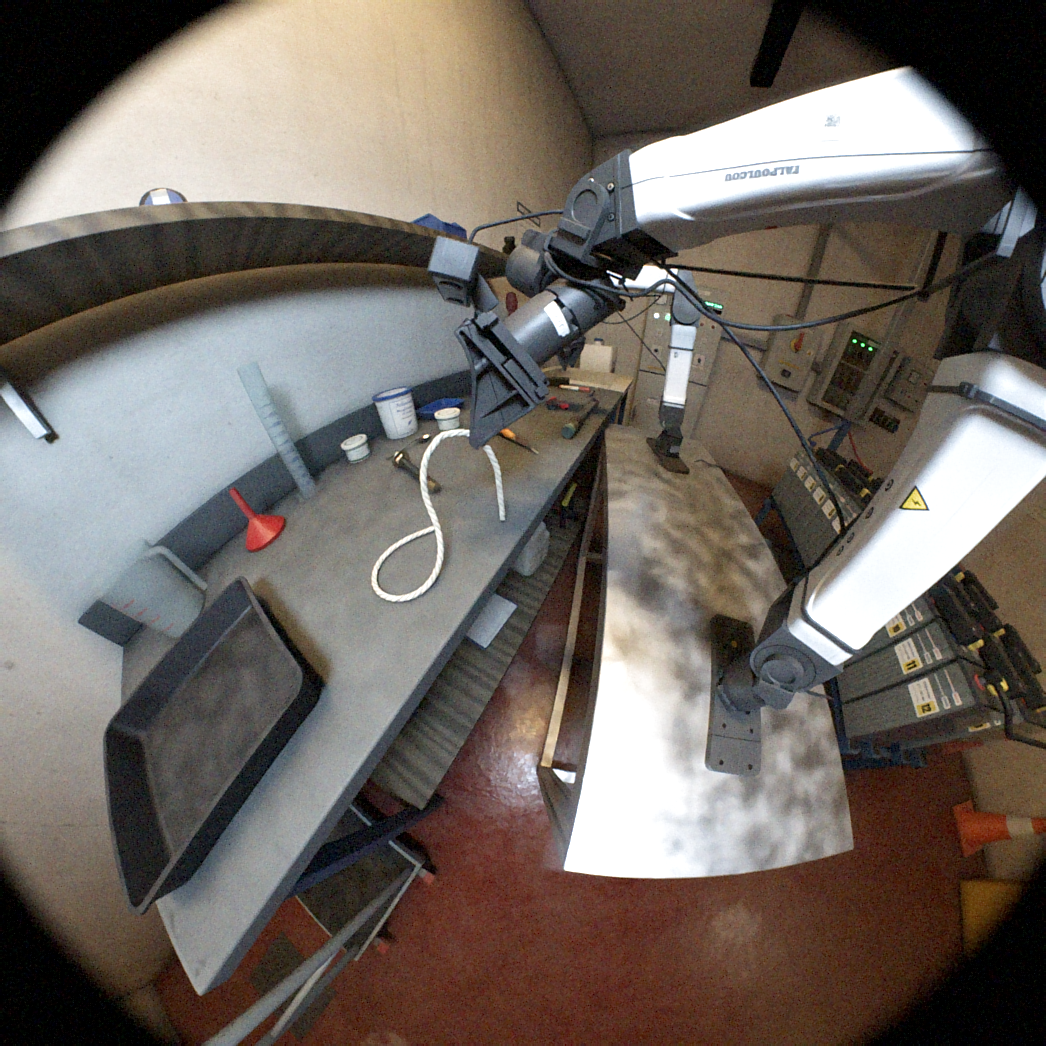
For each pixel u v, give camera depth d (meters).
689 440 0.718
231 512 0.356
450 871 0.449
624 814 0.150
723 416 1.880
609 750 0.196
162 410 0.184
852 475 0.524
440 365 0.788
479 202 0.497
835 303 0.710
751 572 0.335
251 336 0.272
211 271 0.138
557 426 0.632
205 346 0.206
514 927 0.316
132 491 0.172
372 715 0.184
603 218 0.088
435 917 0.326
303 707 0.163
